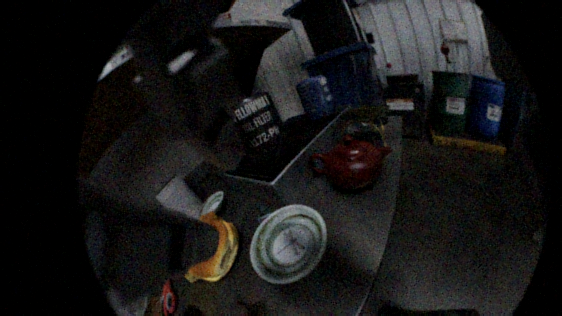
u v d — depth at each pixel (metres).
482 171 0.782
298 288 0.110
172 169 0.304
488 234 0.432
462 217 0.672
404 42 1.117
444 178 1.013
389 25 1.015
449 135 1.233
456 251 0.544
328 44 0.407
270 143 0.205
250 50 0.305
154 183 0.249
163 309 0.077
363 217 0.150
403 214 0.974
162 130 0.249
